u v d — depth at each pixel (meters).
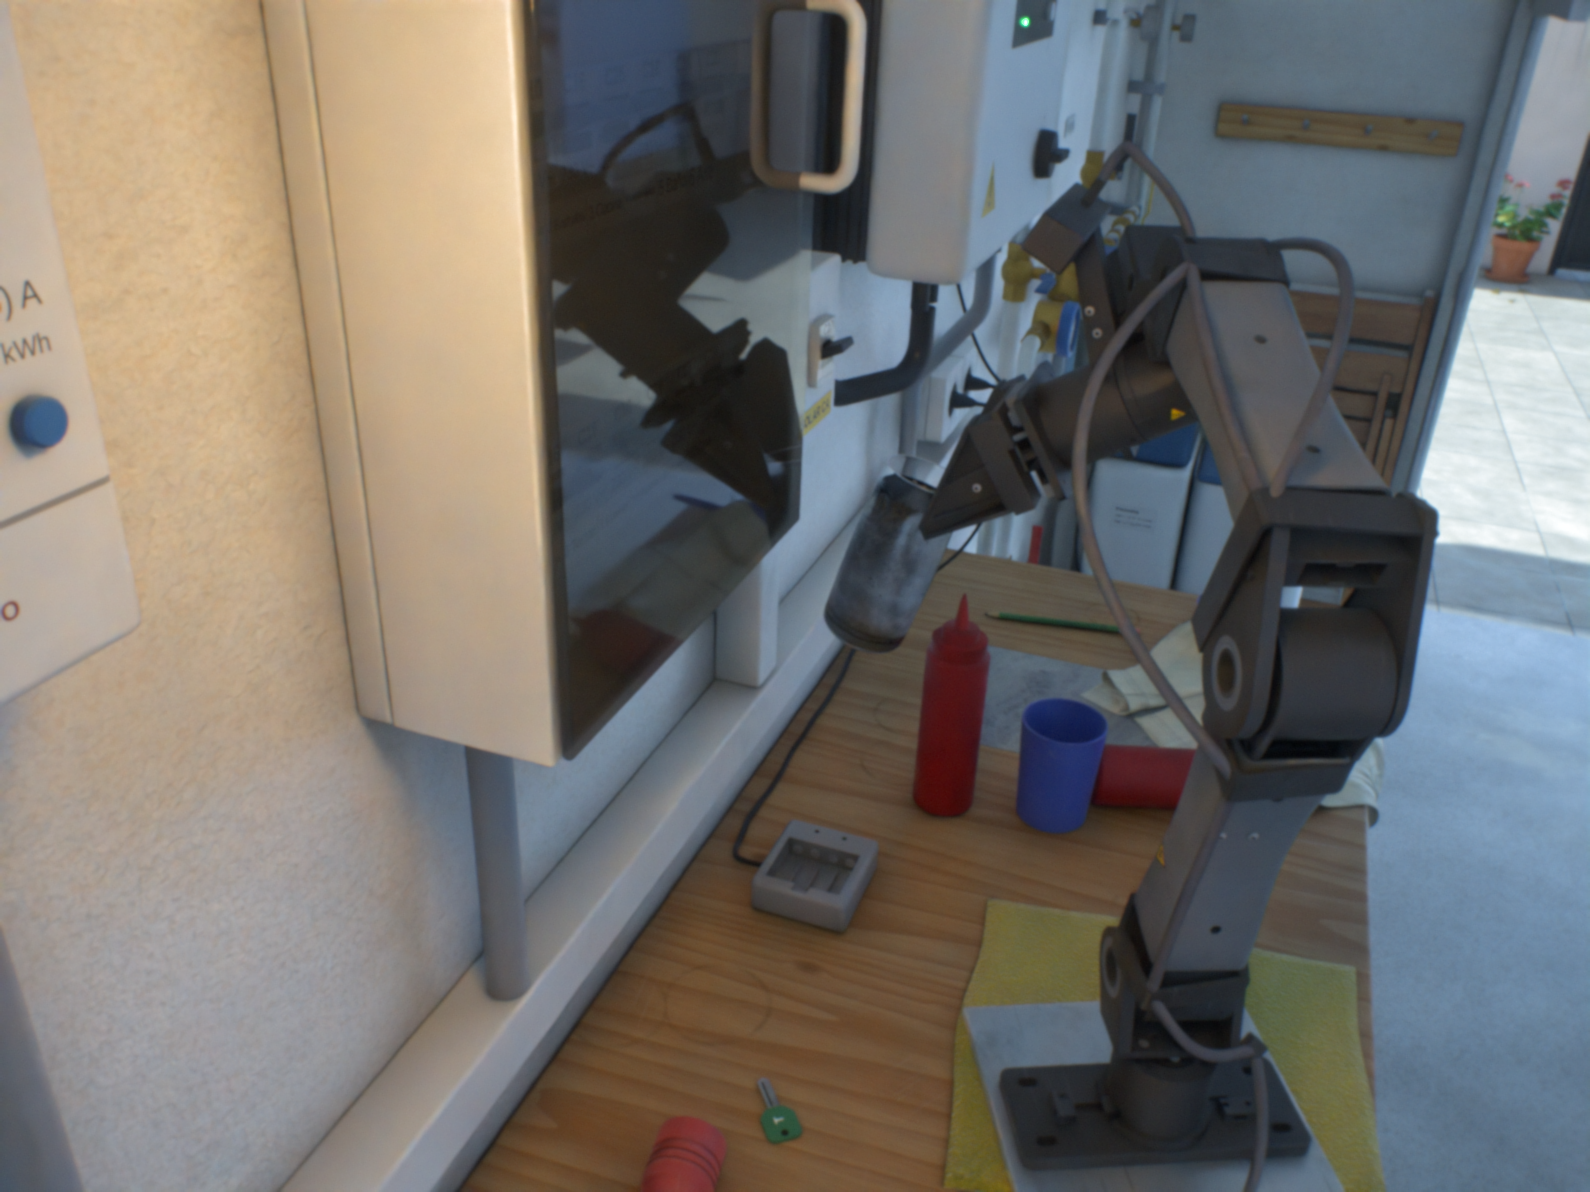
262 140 0.486
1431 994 2.221
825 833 1.080
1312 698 0.611
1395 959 2.294
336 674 0.591
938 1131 0.854
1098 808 1.177
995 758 1.242
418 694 0.591
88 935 0.481
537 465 0.516
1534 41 2.622
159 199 0.447
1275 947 1.023
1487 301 6.668
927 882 1.076
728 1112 0.861
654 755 0.961
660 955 0.988
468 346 0.502
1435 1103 2.011
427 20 0.451
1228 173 3.028
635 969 0.974
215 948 0.549
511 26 0.442
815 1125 0.854
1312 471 0.619
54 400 0.344
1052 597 1.548
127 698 0.477
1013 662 1.405
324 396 0.537
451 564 0.551
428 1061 0.698
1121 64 2.602
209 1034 0.557
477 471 0.526
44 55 0.396
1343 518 0.589
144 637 0.479
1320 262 3.039
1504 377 5.481
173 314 0.463
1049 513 2.909
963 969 0.988
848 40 0.667
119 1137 0.517
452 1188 0.799
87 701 0.460
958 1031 0.928
